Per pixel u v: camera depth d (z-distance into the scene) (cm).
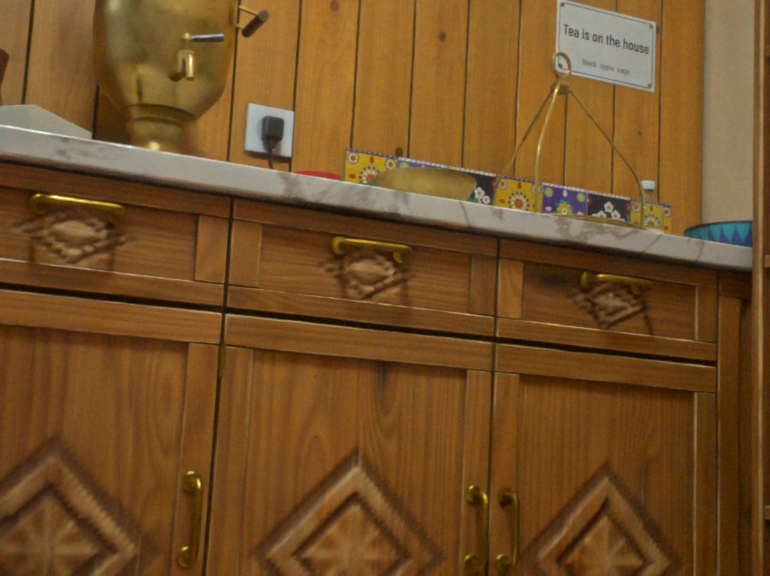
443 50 220.5
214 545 142.1
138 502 139.5
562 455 165.4
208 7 169.7
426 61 218.7
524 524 161.5
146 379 141.7
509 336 163.3
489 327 162.1
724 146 238.8
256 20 180.1
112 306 140.3
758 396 174.0
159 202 144.3
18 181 137.4
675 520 172.3
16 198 137.7
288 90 206.0
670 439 173.7
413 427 156.0
